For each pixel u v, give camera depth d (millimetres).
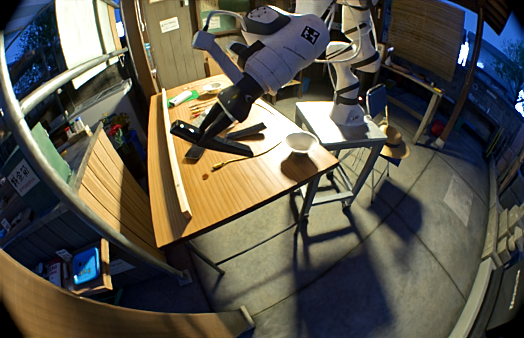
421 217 1107
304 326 715
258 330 713
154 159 639
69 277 331
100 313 72
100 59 647
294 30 243
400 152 1028
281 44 251
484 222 848
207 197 509
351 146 759
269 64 255
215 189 529
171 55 1674
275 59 253
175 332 164
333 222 1184
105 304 87
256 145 671
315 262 993
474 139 2014
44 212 280
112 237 422
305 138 640
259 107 893
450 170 1450
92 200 472
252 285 910
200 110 894
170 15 1336
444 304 542
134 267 716
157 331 131
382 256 954
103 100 1209
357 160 1620
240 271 973
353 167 1555
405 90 3277
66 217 348
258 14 256
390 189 1347
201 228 438
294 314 773
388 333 569
